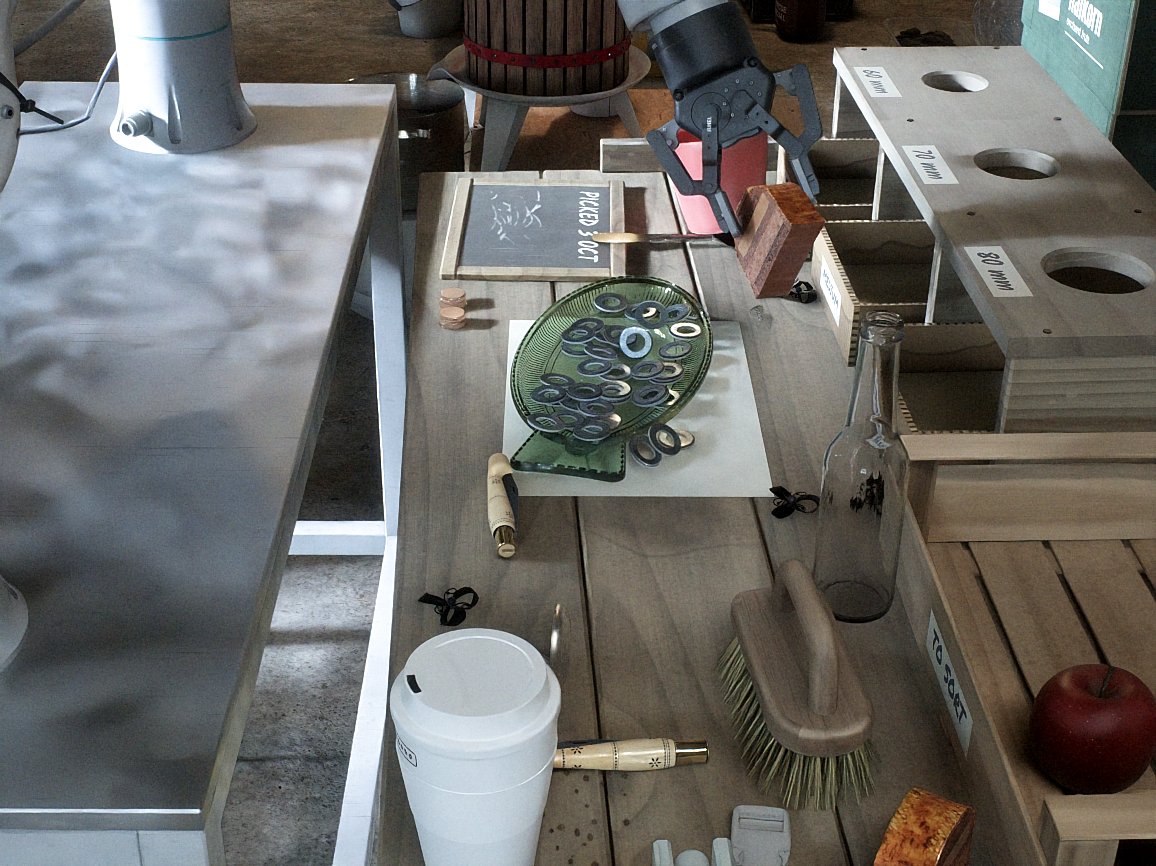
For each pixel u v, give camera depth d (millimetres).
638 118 3489
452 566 1212
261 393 1364
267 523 1202
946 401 1390
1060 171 1473
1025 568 1203
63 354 1418
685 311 1526
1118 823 850
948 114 1595
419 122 3159
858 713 993
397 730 887
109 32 4885
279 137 1860
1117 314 1233
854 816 996
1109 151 1516
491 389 1438
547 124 3454
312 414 1362
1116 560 1213
